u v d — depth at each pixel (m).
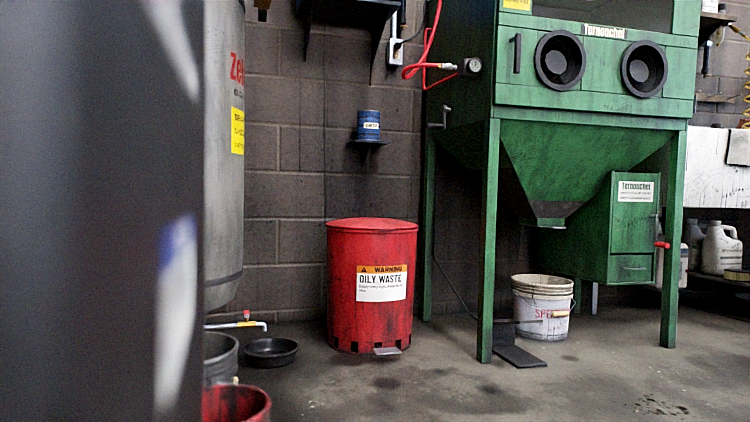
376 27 2.100
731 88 2.792
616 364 1.740
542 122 1.731
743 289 2.912
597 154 1.878
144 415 0.245
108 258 0.168
